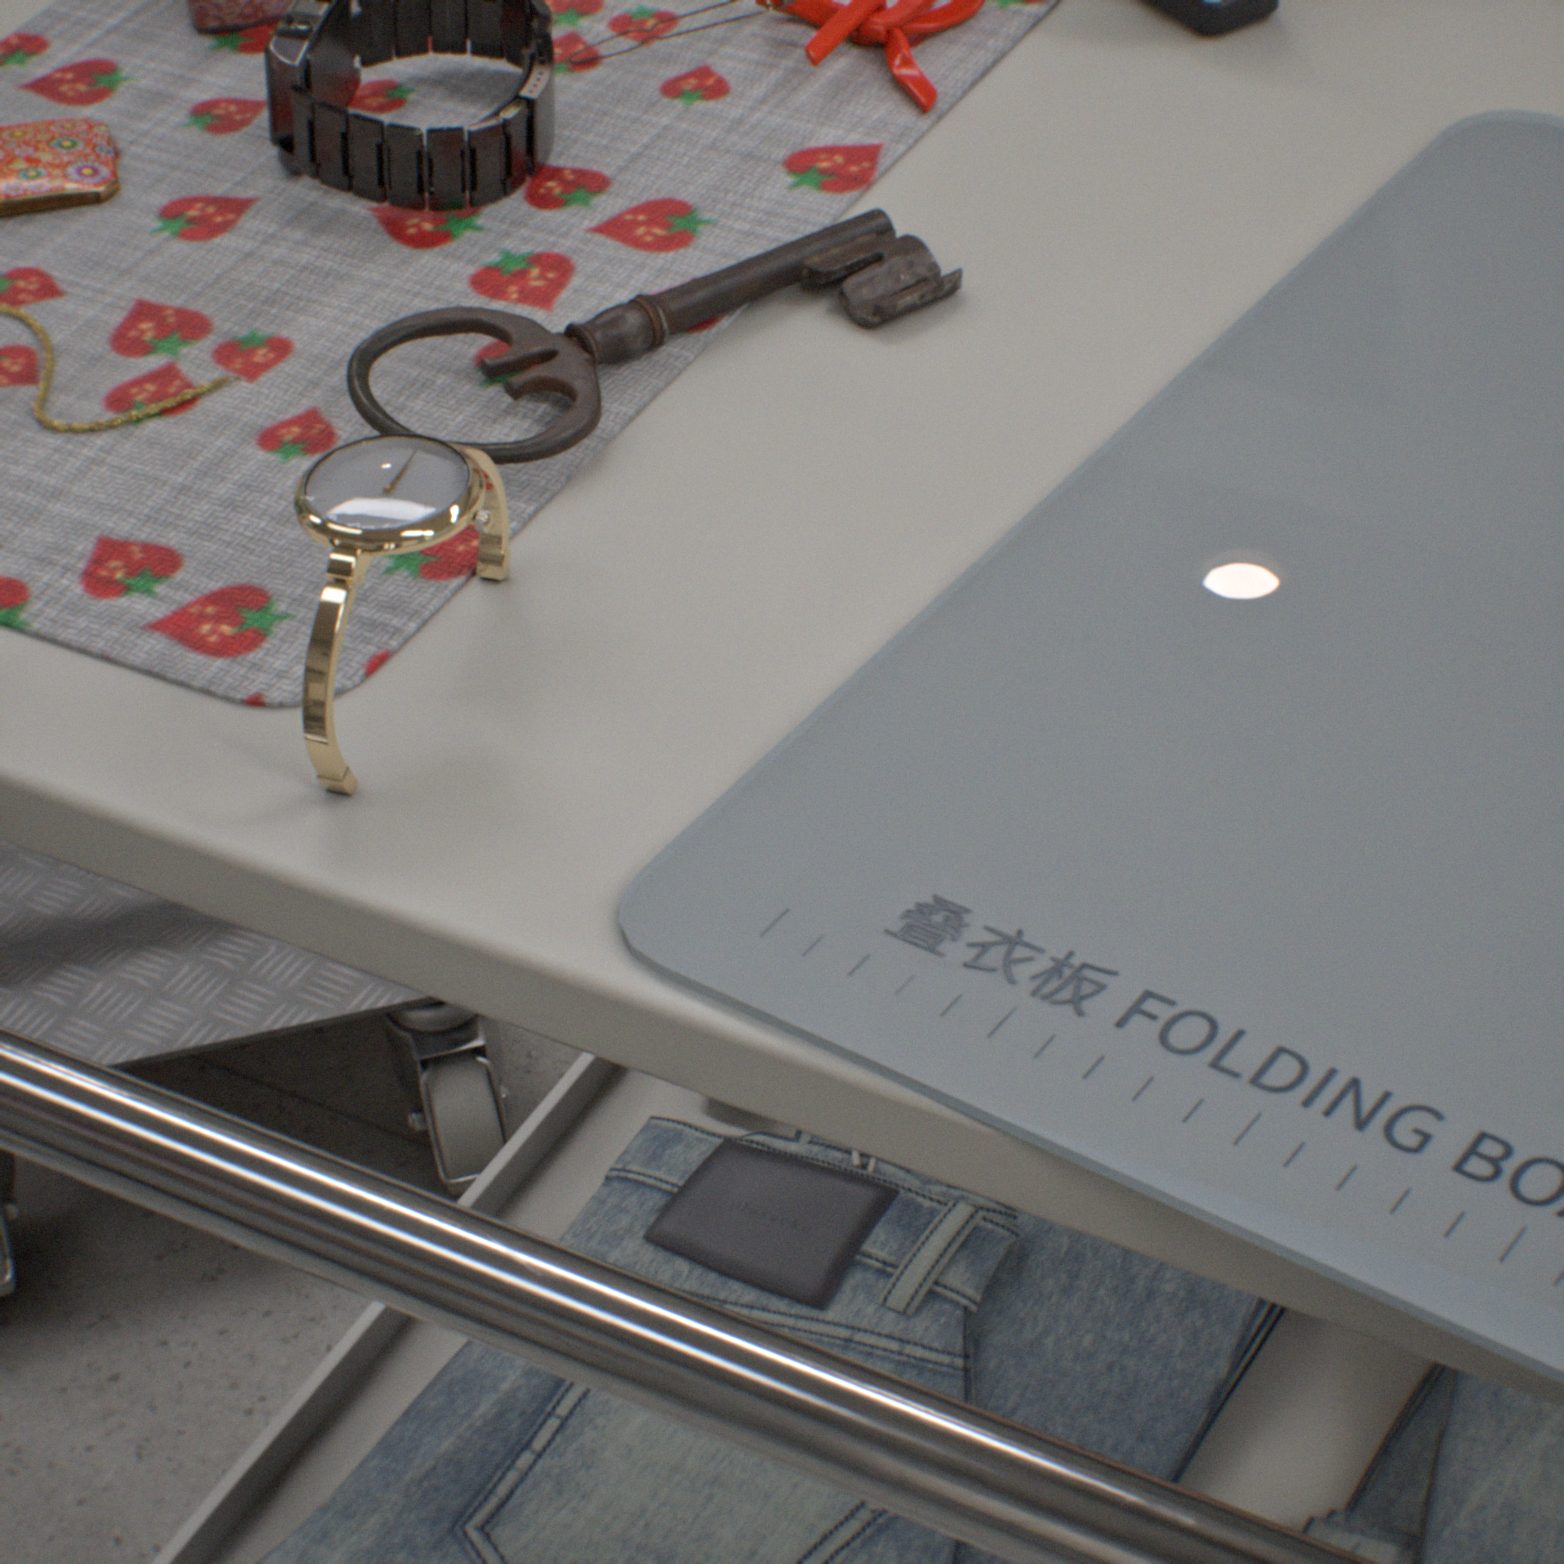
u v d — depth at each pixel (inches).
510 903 25.00
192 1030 62.89
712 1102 54.74
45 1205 66.23
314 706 25.32
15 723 26.90
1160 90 33.40
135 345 30.84
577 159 32.90
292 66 32.06
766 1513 47.01
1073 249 31.30
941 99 33.39
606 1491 47.44
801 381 29.92
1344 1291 22.32
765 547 28.11
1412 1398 49.38
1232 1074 23.12
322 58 32.68
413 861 25.41
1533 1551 45.79
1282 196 31.80
